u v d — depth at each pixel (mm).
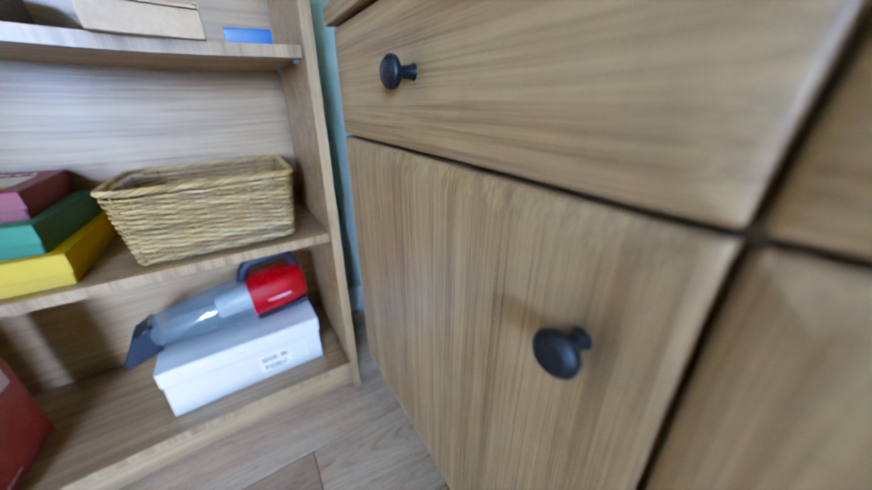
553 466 257
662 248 155
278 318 756
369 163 466
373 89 397
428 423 492
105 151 649
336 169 917
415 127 329
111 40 420
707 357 152
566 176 192
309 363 778
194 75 674
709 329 161
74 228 563
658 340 166
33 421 618
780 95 116
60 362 738
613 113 158
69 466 590
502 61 211
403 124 350
